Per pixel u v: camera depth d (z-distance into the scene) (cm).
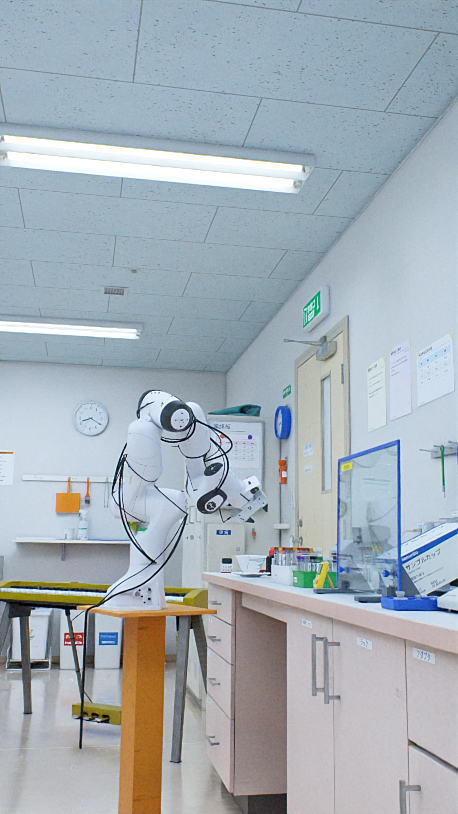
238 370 652.4
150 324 559.1
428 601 144.1
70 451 671.5
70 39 245.0
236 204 361.5
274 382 524.1
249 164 314.1
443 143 282.7
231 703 282.3
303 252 419.2
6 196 356.1
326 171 328.8
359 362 360.6
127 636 250.7
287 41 244.6
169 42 245.8
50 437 670.5
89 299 503.9
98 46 248.2
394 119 288.3
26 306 520.4
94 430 676.4
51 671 599.5
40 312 533.5
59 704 476.0
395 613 137.3
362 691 152.9
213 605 326.6
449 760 116.4
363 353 355.9
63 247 416.4
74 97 276.7
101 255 427.2
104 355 652.0
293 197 353.5
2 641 428.6
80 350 636.3
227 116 287.7
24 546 651.4
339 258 396.8
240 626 287.4
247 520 280.7
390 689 139.3
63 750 369.6
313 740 182.7
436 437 277.9
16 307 522.9
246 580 265.6
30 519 656.0
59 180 339.9
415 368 298.4
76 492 666.6
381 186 340.8
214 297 496.8
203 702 464.0
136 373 693.6
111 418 682.7
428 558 175.2
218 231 392.7
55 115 288.4
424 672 126.0
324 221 379.1
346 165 323.4
